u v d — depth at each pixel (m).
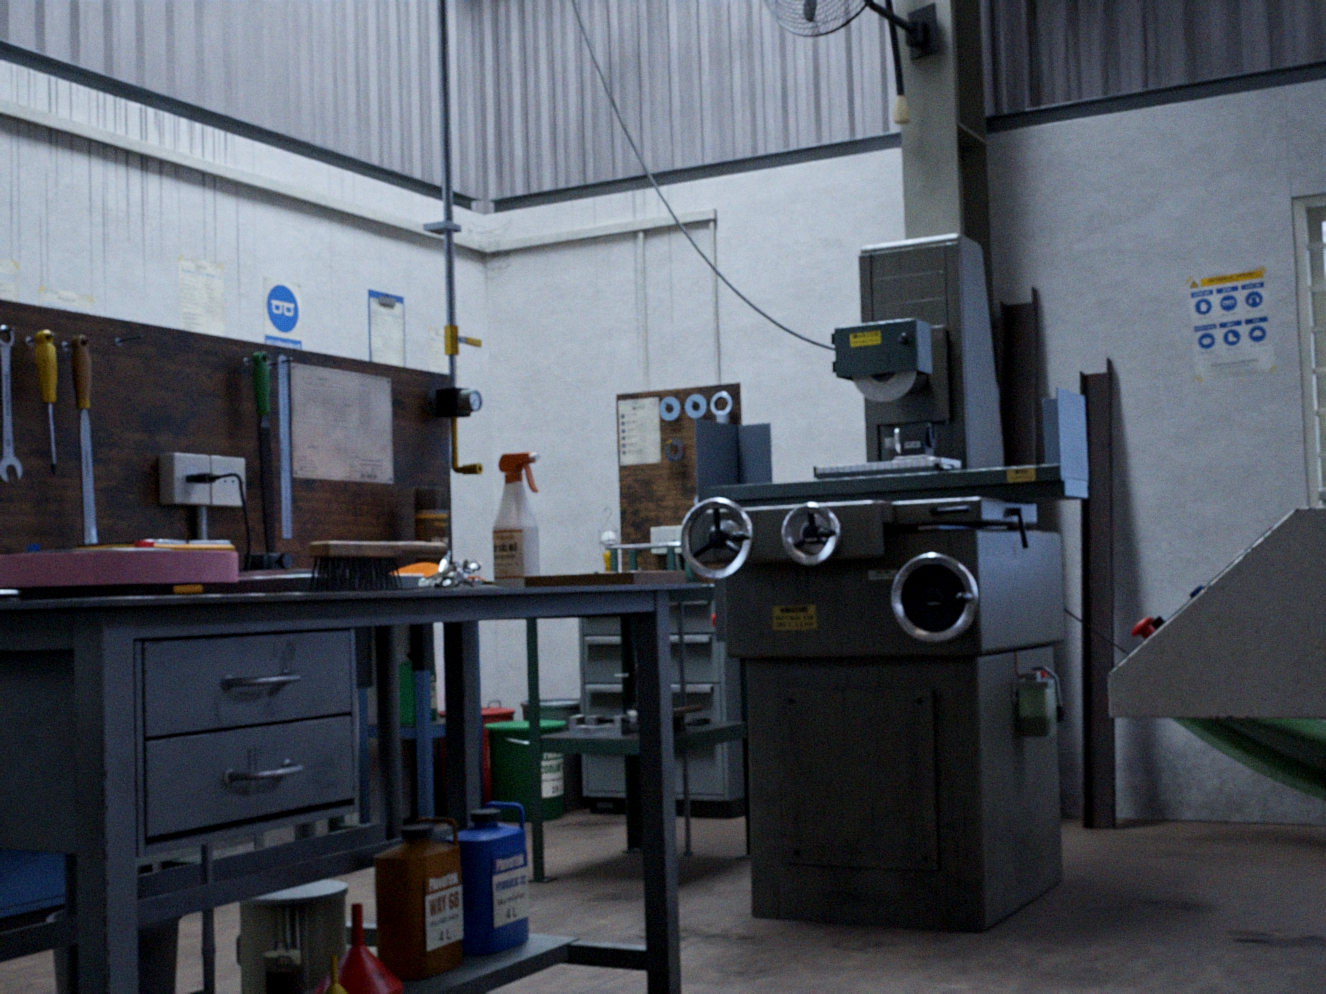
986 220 6.090
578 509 6.882
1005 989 3.438
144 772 2.031
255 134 6.000
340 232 6.285
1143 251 5.832
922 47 5.832
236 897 2.814
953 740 4.060
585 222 6.911
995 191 6.090
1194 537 5.719
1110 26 6.074
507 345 7.073
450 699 3.402
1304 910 4.137
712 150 6.804
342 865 3.058
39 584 2.028
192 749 2.099
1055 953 3.753
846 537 4.004
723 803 6.139
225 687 2.152
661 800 3.166
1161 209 5.807
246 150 5.854
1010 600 4.212
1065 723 5.907
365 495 3.272
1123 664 2.333
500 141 7.309
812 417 6.402
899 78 5.788
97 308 5.214
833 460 6.356
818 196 6.420
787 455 6.446
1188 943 3.810
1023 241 6.035
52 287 5.062
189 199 5.594
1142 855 5.030
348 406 3.240
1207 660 2.280
